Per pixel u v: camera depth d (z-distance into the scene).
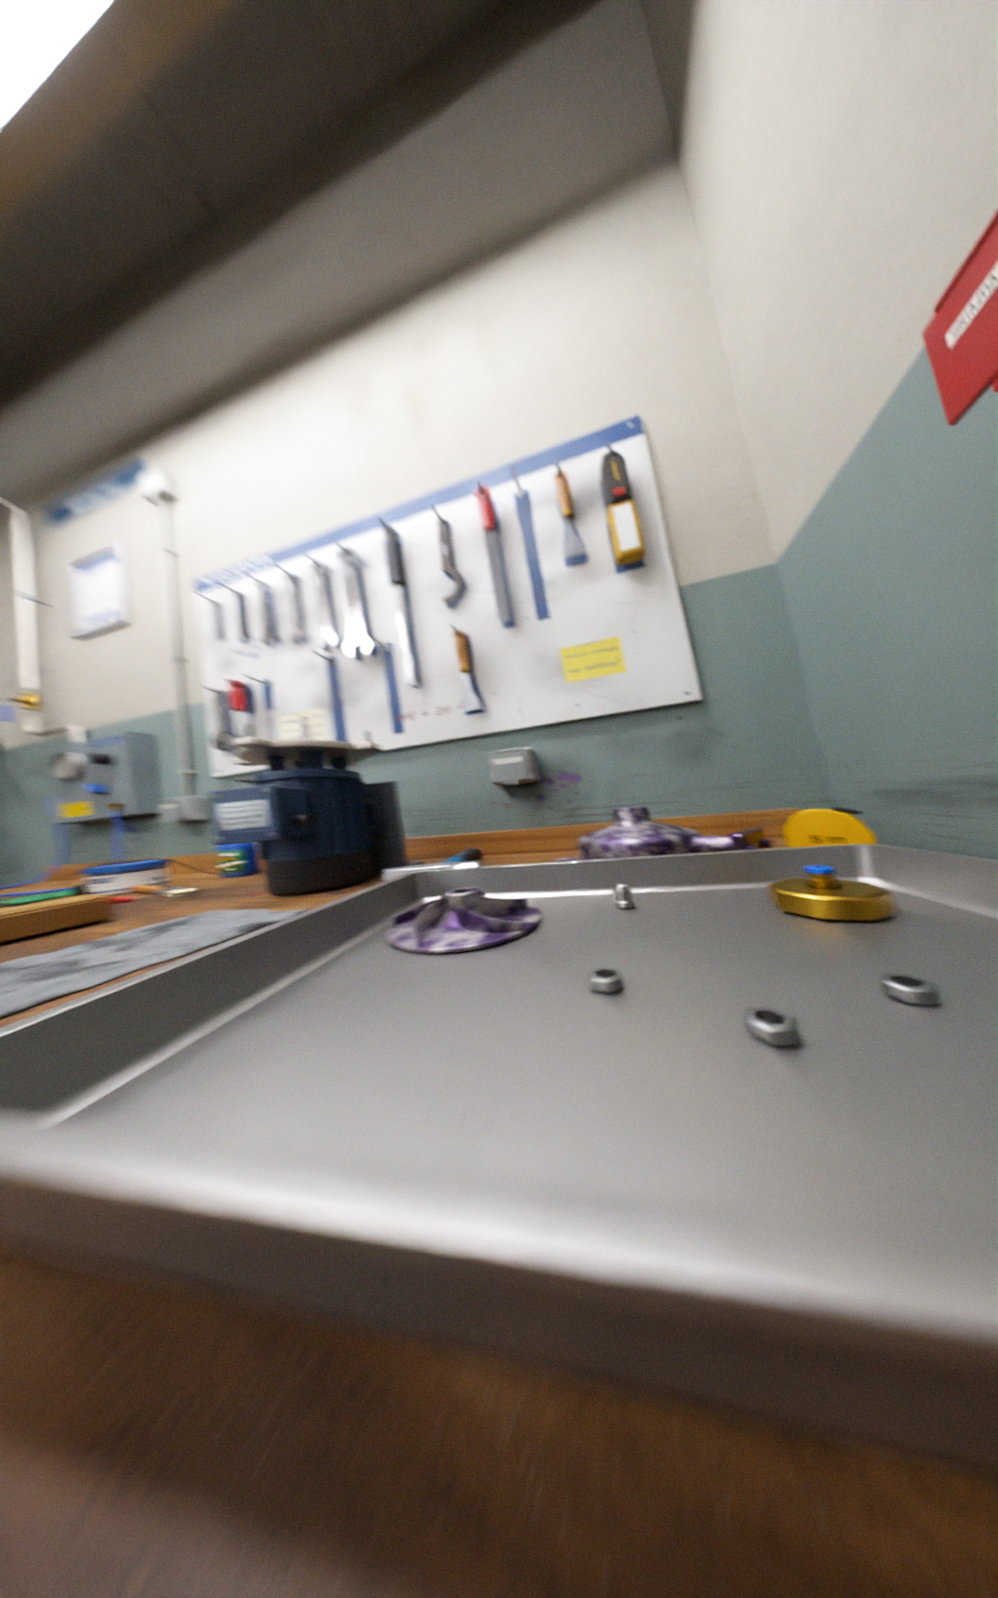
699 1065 0.104
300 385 0.906
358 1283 0.054
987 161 0.251
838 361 0.402
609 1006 0.139
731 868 0.298
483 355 0.764
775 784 0.585
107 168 0.938
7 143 0.800
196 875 0.849
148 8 0.684
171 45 0.717
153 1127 0.100
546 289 0.729
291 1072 0.118
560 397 0.712
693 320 0.647
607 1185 0.074
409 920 0.272
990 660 0.307
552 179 0.734
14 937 0.342
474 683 0.728
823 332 0.415
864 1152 0.076
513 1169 0.079
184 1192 0.052
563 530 0.687
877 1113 0.084
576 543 0.655
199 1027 0.148
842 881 0.231
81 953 0.277
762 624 0.599
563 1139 0.085
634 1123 0.088
